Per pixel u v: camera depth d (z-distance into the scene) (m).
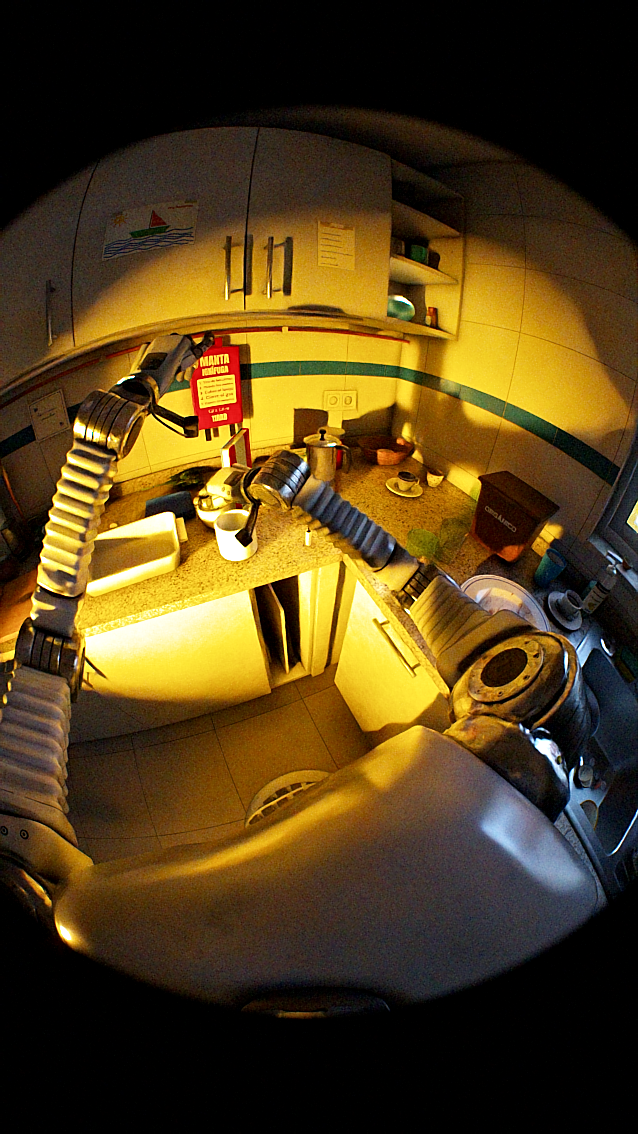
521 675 0.126
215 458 0.996
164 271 0.325
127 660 0.670
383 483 0.980
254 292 0.447
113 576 0.542
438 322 0.742
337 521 0.395
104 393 0.212
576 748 0.095
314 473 0.797
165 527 0.732
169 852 0.073
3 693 0.485
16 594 0.510
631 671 0.362
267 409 0.972
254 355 0.812
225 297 0.407
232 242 0.331
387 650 0.709
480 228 0.338
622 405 0.326
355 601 0.814
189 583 0.611
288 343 0.826
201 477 0.942
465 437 0.894
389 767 0.089
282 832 0.065
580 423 0.476
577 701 0.098
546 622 0.501
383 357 0.991
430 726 0.588
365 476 1.012
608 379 0.330
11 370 0.267
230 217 0.274
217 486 0.494
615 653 0.434
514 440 0.712
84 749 0.914
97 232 0.154
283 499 0.372
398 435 1.228
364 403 1.115
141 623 0.613
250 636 0.837
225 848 0.062
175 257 0.309
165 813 0.794
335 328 0.841
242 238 0.330
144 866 0.051
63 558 0.229
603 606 0.522
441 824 0.050
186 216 0.231
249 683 1.040
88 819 0.640
